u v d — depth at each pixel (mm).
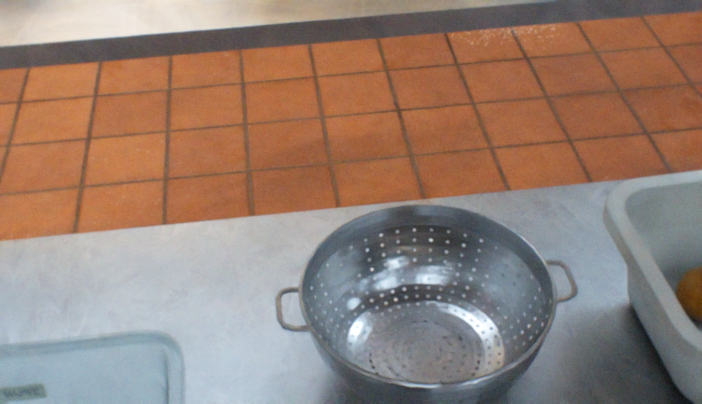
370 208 1362
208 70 2120
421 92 2033
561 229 1318
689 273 1167
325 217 1349
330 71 2106
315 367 1136
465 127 1930
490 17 442
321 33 436
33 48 422
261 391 1109
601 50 2151
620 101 1991
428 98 2014
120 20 435
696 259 1216
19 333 1188
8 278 1265
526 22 446
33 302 1230
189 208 1749
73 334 1185
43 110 2010
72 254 1299
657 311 1007
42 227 1716
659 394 1094
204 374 1131
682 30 2213
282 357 1149
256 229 1332
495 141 1890
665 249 1199
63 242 1319
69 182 1816
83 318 1206
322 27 434
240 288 1242
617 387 1103
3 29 431
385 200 1755
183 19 435
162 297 1232
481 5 439
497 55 2144
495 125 1933
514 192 1383
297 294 1231
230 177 1818
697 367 1014
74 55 427
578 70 2088
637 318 1186
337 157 1860
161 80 2092
